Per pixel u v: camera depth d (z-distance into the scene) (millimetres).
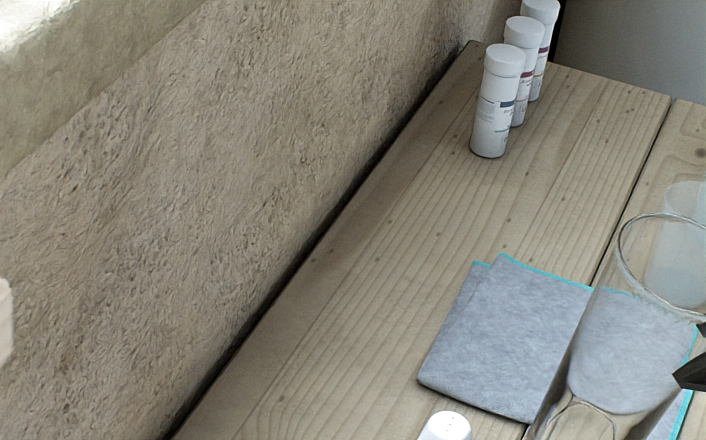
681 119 1470
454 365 1105
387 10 1280
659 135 1442
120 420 953
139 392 972
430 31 1440
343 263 1210
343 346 1124
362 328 1144
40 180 745
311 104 1183
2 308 323
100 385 918
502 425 1073
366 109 1300
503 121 1346
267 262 1146
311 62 1157
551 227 1289
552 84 1498
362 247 1231
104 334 910
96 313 898
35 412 854
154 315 970
